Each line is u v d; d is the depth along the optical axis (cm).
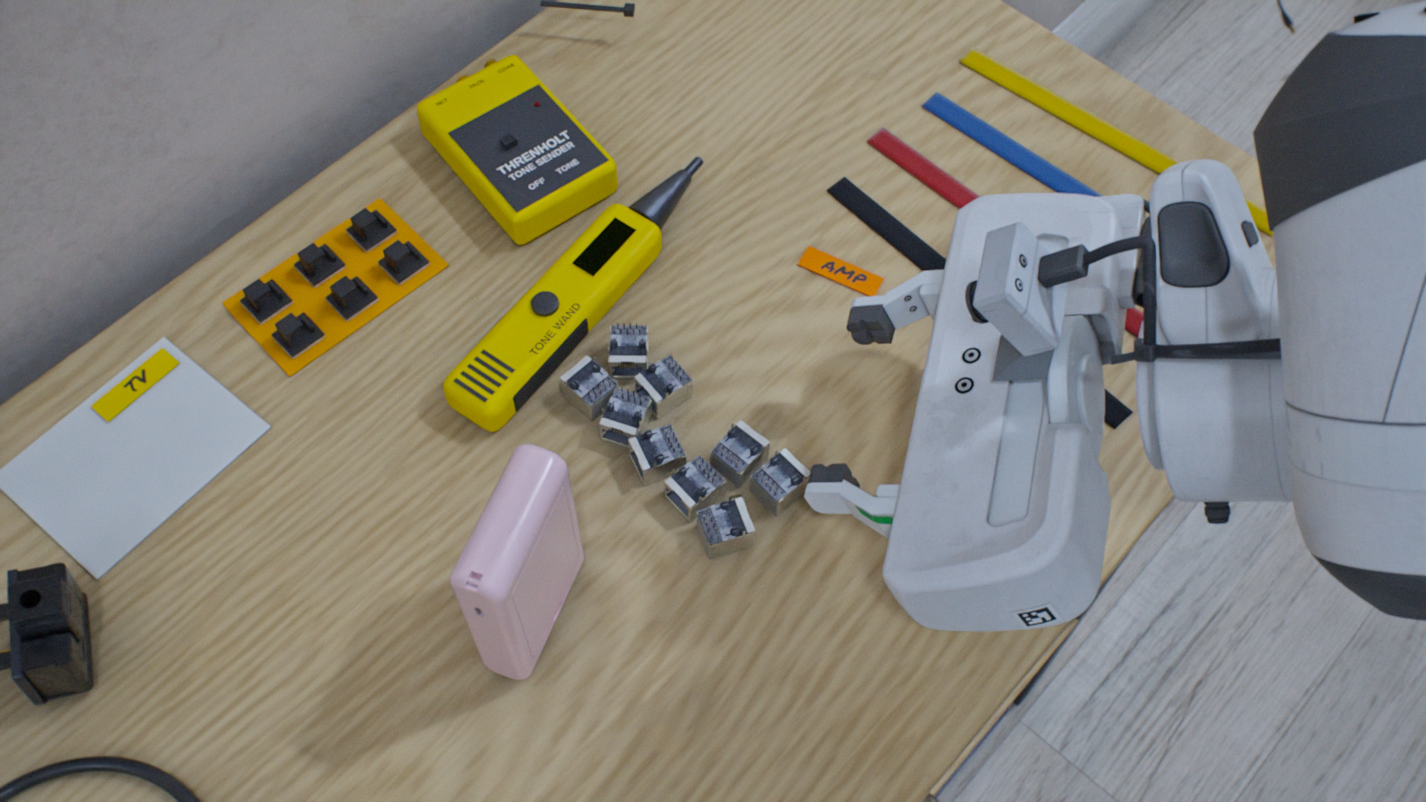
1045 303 50.9
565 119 73.8
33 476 65.4
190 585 62.9
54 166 63.8
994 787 133.8
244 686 60.6
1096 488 53.4
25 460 65.8
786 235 73.5
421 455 66.5
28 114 60.9
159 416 67.1
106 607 62.3
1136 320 71.1
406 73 78.9
